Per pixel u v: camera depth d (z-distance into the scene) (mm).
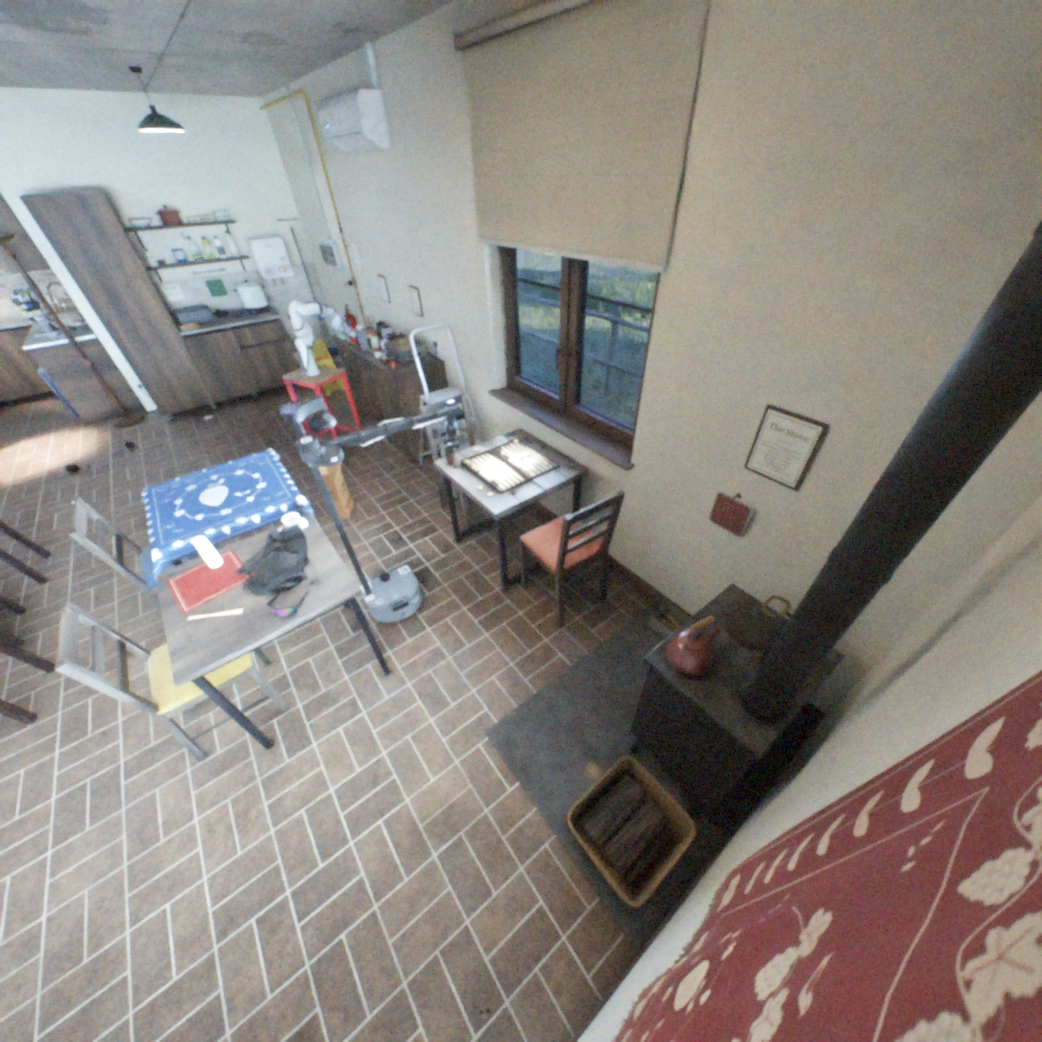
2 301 5314
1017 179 1007
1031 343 614
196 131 4351
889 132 1134
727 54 1330
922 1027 195
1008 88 965
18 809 1963
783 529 1871
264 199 4922
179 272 4800
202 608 1873
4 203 3886
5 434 4871
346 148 3296
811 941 354
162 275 4730
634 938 1580
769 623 1692
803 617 1116
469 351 3352
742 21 1270
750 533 2015
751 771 1997
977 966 191
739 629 1670
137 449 4521
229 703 1847
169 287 4803
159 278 4722
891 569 921
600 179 1828
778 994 333
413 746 2129
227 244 4845
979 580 1062
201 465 4238
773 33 1229
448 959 1555
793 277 1444
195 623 1812
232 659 1748
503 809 1911
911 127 1101
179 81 3599
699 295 1723
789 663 1209
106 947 1603
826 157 1252
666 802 1831
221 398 5163
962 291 1152
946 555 1437
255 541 2204
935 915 245
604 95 1667
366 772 2043
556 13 1681
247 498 2495
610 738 2128
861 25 1094
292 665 2496
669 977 683
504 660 2484
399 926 1626
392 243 3597
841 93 1173
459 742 2138
